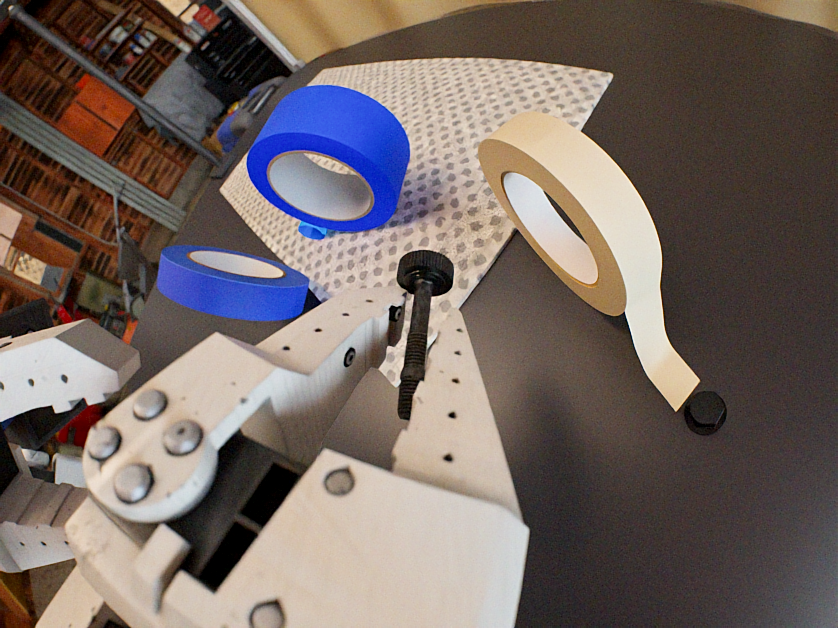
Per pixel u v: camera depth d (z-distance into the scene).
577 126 0.210
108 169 2.283
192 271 0.183
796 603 0.054
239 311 0.200
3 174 1.487
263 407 0.057
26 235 1.850
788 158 0.123
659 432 0.131
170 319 0.446
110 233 2.660
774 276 0.119
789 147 0.123
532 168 0.109
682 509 0.112
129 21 1.855
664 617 0.092
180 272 0.184
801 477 0.082
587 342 0.165
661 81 0.189
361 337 0.086
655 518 0.117
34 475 0.108
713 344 0.130
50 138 1.694
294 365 0.067
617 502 0.129
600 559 0.122
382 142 0.195
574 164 0.096
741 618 0.069
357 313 0.088
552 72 0.242
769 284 0.119
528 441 0.162
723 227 0.142
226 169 0.555
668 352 0.141
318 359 0.069
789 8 0.112
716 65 0.166
